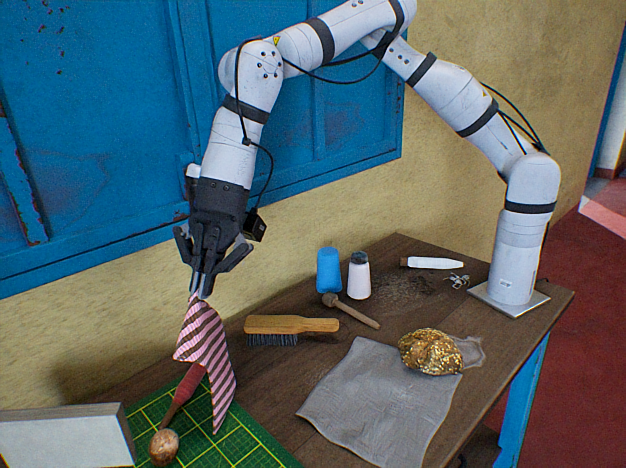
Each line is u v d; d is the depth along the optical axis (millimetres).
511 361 753
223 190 558
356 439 613
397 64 771
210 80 743
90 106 636
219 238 577
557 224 2861
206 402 691
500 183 1890
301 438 623
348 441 608
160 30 678
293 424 647
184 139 760
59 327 676
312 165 987
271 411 671
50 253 634
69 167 638
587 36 2200
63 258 657
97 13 609
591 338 1881
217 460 593
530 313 880
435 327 850
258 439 622
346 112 1050
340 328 860
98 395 718
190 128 741
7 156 569
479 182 1719
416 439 612
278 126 907
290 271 1038
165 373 760
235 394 708
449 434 619
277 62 561
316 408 670
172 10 663
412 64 768
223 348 671
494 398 681
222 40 759
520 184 785
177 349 557
